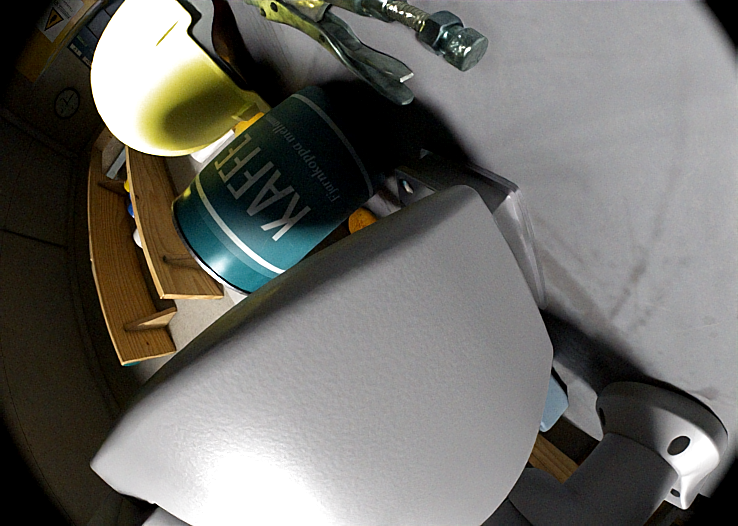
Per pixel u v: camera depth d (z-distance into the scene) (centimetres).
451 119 7.1
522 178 6.4
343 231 34.8
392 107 9.1
